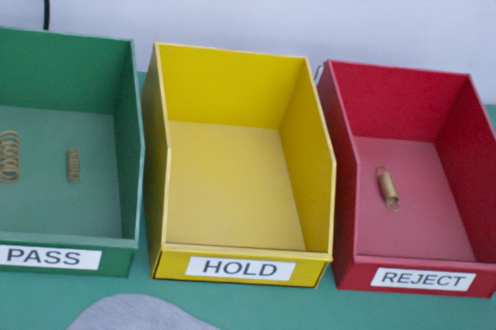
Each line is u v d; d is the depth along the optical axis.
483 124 1.080
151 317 0.939
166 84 1.090
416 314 1.010
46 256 0.940
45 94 1.083
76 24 1.142
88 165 1.053
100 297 0.950
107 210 1.017
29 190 1.015
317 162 1.023
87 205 1.017
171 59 1.069
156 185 0.987
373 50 1.205
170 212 1.032
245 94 1.109
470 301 1.035
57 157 1.053
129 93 1.029
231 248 0.956
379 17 1.174
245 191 1.072
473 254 1.075
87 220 1.004
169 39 1.167
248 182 1.082
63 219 0.999
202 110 1.118
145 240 1.006
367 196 1.103
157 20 1.148
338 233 1.020
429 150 1.173
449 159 1.144
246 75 1.092
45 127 1.078
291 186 1.090
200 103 1.111
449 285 1.022
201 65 1.077
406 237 1.073
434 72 1.114
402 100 1.136
